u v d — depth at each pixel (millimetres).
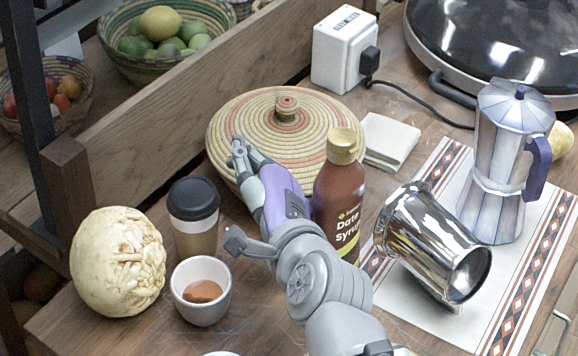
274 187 757
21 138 1000
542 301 988
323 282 644
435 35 1210
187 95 993
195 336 842
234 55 1061
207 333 849
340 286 651
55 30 944
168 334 836
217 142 944
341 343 603
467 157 1160
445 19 1211
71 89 1065
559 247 1064
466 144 1183
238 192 945
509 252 1037
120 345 811
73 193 836
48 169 815
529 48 1184
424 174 1112
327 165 790
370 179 1083
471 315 947
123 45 1113
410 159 1131
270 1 1313
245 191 759
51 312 819
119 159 909
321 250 667
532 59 1182
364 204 1045
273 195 751
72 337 803
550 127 935
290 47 1202
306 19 1211
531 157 949
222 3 1236
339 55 1157
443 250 856
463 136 1195
